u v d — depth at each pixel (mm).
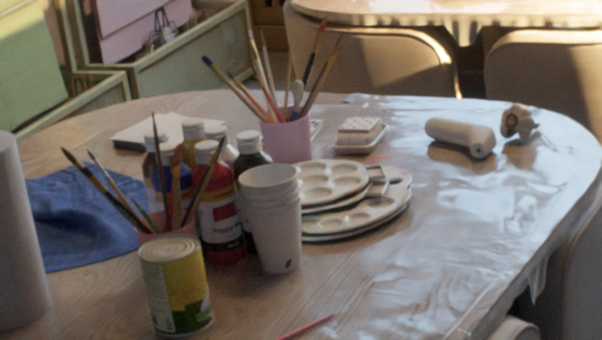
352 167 2053
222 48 5003
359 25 2998
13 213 1739
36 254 1788
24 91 4261
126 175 2239
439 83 2951
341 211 1962
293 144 2108
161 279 1673
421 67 2950
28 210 1773
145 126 2409
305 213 1972
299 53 3149
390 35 2952
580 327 1961
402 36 2941
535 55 2767
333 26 3026
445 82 2948
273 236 1802
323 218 1931
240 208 1879
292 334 1656
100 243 1985
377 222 1917
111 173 2257
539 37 2763
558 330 1893
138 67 4490
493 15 2838
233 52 5035
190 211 1807
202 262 1700
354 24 3006
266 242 1809
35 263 1784
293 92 2042
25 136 3997
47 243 2021
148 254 1691
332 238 1894
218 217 1848
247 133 1857
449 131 2155
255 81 5151
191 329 1699
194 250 1679
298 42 3134
